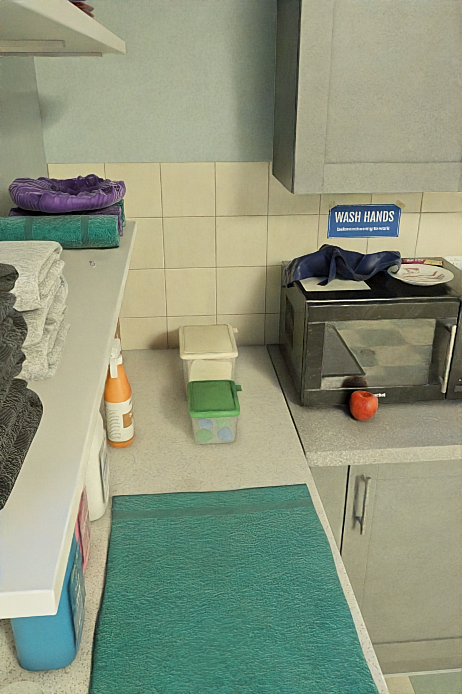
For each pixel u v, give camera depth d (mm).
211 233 1805
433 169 1455
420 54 1357
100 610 982
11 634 946
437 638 1759
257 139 1709
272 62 1633
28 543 430
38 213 1177
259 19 1589
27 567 409
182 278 1853
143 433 1476
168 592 1018
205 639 934
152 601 1001
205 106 1662
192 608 988
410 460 1436
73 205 1102
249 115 1682
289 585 1033
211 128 1687
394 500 1541
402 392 1576
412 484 1526
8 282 520
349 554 1590
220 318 1917
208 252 1827
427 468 1500
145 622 963
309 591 1021
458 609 1720
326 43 1323
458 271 1705
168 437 1460
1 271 491
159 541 1129
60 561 417
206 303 1892
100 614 975
